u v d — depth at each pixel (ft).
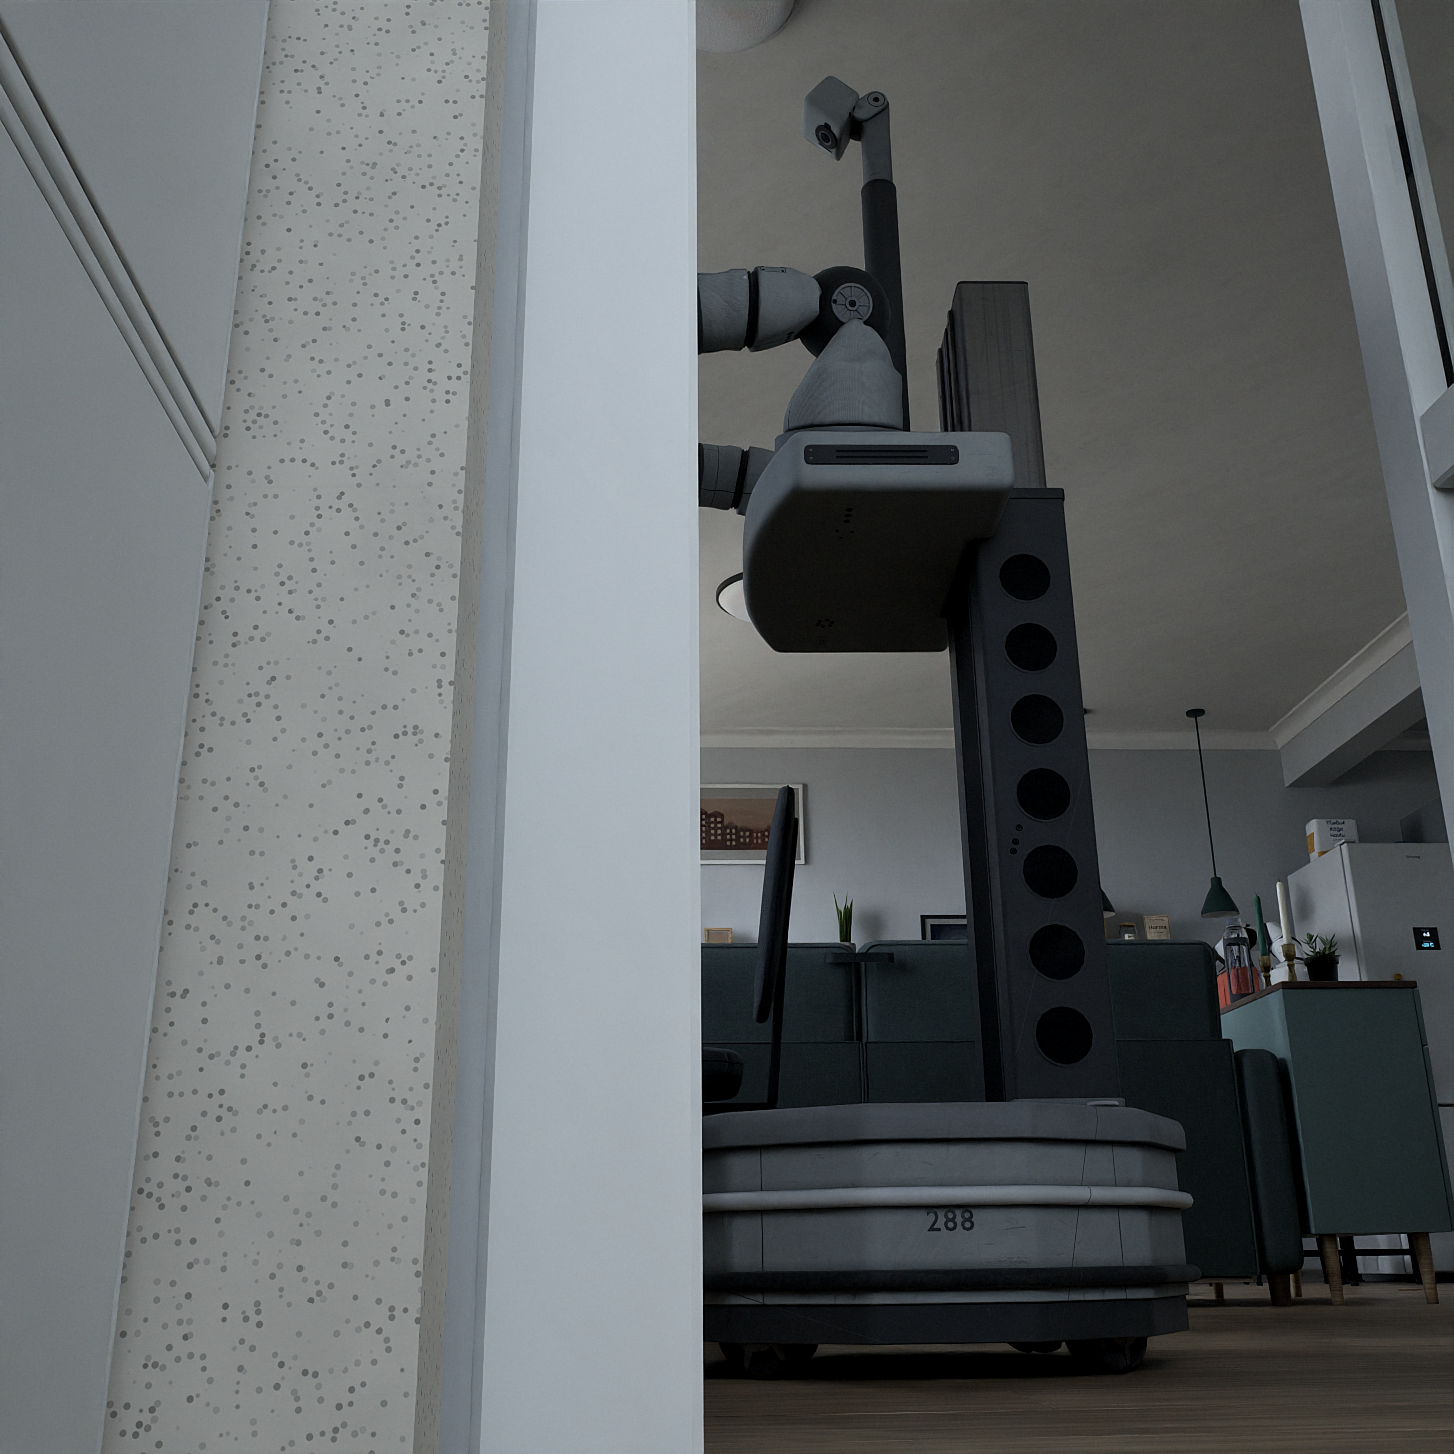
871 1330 4.769
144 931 0.988
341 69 1.331
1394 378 4.915
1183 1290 5.400
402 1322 0.990
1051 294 13.599
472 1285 1.286
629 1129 1.357
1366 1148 12.021
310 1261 1.000
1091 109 11.418
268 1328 0.985
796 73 11.031
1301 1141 12.027
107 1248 0.923
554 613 1.522
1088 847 5.905
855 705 23.565
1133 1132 5.161
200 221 1.100
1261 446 16.203
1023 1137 4.926
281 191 1.284
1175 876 24.235
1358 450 16.312
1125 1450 3.059
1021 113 11.447
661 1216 1.333
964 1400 4.203
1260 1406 3.919
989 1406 4.018
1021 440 6.570
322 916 1.077
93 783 0.896
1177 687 23.015
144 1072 0.990
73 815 0.865
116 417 0.930
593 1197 1.335
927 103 11.335
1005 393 6.648
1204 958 12.516
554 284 1.654
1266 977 13.262
